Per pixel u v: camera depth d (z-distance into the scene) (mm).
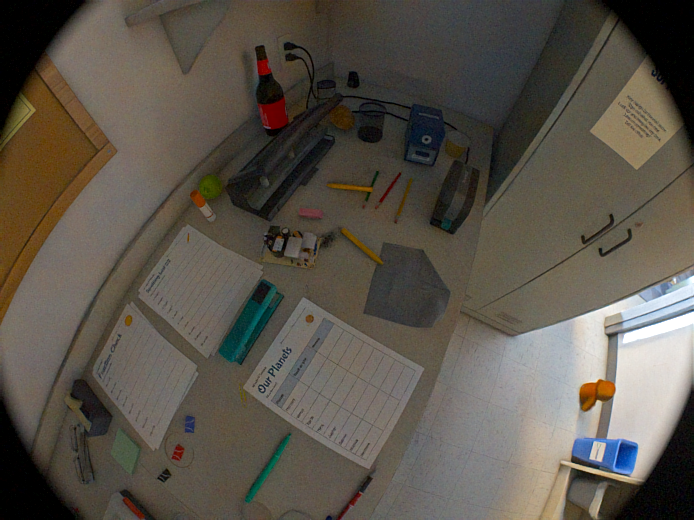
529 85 515
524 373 1186
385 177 608
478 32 505
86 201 310
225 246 517
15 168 152
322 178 603
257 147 664
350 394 392
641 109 206
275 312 455
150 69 304
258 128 676
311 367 411
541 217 577
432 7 501
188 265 492
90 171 286
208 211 517
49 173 213
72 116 209
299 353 422
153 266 493
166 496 280
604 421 932
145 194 444
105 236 379
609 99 244
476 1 422
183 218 553
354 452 347
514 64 529
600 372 1130
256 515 287
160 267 489
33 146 169
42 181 206
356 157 640
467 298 1199
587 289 659
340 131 695
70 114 204
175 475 304
